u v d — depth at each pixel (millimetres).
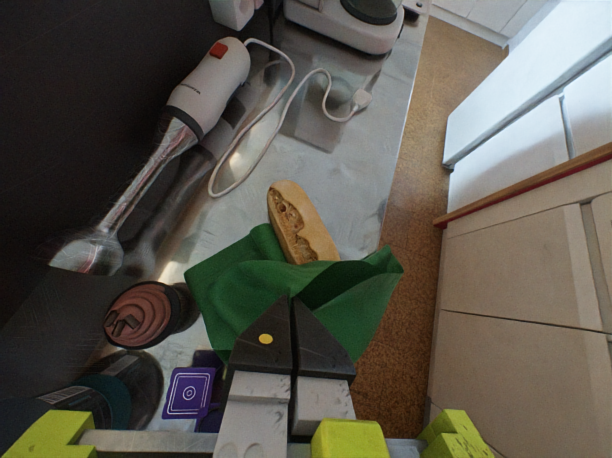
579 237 665
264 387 73
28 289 206
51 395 159
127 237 240
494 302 839
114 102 219
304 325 107
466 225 1132
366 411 985
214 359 217
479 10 2107
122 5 195
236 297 215
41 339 199
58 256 171
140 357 207
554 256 704
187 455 66
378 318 251
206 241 254
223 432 62
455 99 1876
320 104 360
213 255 247
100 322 211
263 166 301
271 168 302
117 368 201
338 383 82
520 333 717
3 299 189
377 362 1062
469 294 961
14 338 196
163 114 239
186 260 243
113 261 201
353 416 72
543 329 662
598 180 665
